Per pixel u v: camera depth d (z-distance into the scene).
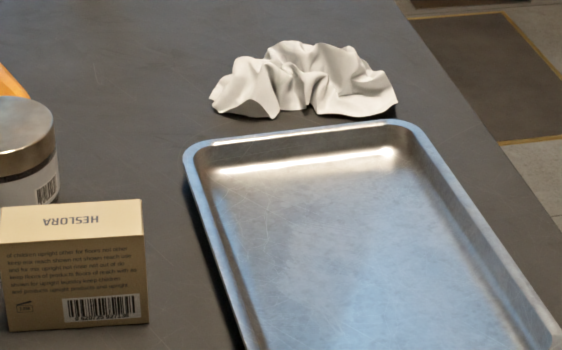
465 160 0.763
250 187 0.723
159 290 0.639
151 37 0.916
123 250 0.588
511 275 0.619
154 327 0.611
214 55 0.890
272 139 0.742
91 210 0.602
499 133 2.376
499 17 2.874
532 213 0.710
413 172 0.739
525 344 0.595
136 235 0.584
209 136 0.785
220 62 0.880
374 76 0.836
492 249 0.641
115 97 0.830
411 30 0.935
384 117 0.811
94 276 0.593
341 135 0.753
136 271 0.595
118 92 0.837
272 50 0.852
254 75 0.818
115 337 0.603
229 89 0.809
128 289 0.600
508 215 0.708
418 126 0.801
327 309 0.621
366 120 0.807
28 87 0.841
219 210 0.701
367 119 0.808
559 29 2.830
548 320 0.586
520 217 0.706
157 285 0.642
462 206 0.678
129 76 0.858
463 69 2.623
